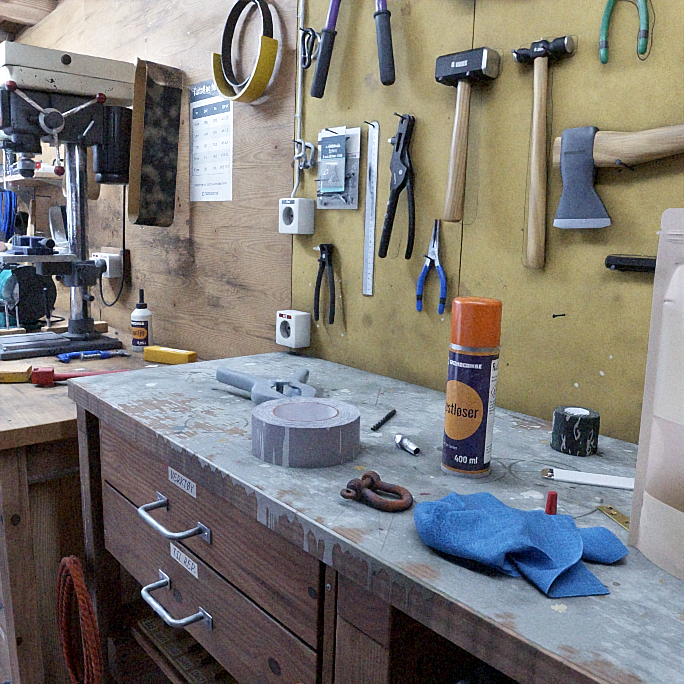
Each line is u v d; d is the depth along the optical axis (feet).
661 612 1.520
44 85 5.255
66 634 3.849
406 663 1.837
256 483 2.246
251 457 2.496
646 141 2.559
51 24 7.905
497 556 1.659
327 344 4.343
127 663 3.695
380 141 3.795
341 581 1.908
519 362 3.216
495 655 1.475
